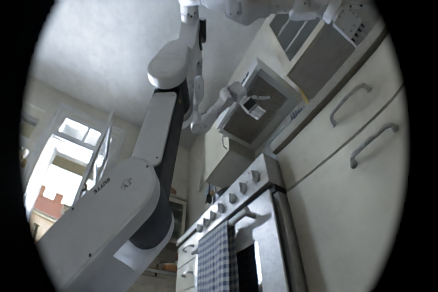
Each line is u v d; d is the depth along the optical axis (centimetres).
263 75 126.9
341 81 50.7
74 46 246.7
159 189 40.3
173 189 299.5
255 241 58.4
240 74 263.8
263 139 168.2
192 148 389.5
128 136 333.3
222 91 124.5
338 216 43.2
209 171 186.8
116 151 303.0
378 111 39.8
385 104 38.3
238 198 75.2
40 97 264.2
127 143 325.0
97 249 30.0
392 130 35.4
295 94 141.2
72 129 303.0
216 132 198.4
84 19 224.2
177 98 62.3
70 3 206.7
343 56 105.3
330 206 46.0
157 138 50.7
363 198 38.7
